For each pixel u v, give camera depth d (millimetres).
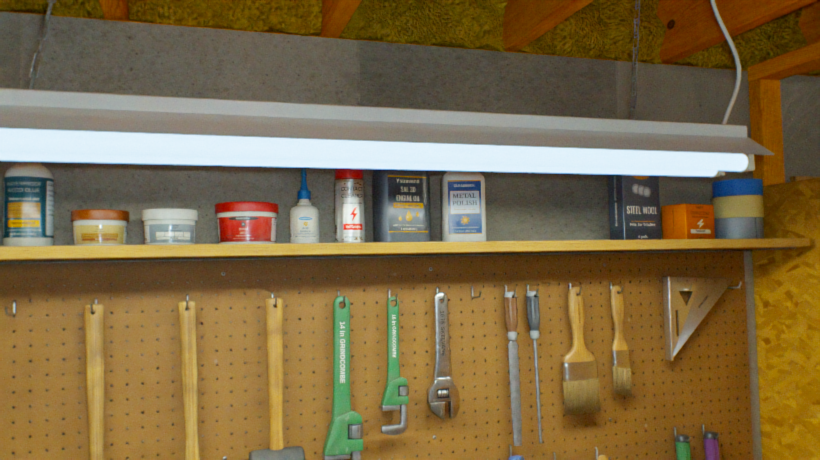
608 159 1008
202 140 838
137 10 1331
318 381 1320
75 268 1204
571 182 1538
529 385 1452
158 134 829
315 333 1323
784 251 1583
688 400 1569
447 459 1389
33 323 1180
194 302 1228
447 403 1395
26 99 791
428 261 1400
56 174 1227
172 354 1244
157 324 1263
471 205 1324
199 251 1111
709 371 1590
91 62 1255
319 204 1366
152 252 1090
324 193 1370
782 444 1592
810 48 1529
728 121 1678
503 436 1428
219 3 1361
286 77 1360
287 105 880
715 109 1668
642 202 1444
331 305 1336
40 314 1184
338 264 1348
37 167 1121
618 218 1436
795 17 1748
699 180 1643
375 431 1348
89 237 1108
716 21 1468
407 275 1385
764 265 1639
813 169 1750
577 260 1503
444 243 1238
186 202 1290
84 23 1255
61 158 852
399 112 925
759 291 1654
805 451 1532
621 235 1427
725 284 1589
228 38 1330
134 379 1223
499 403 1429
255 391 1284
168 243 1126
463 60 1476
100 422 1166
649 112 1611
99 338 1174
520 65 1517
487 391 1423
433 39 1507
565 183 1534
